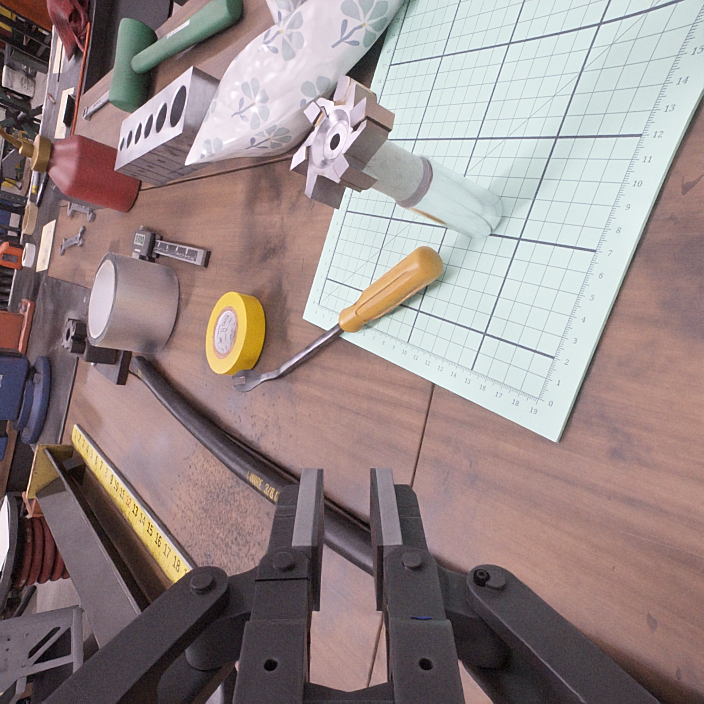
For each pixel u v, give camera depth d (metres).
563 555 0.231
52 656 3.347
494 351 0.267
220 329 0.482
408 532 0.146
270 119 0.406
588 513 0.225
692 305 0.206
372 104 0.201
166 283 0.603
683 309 0.208
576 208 0.245
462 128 0.305
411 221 0.327
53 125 1.548
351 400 0.351
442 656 0.101
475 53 0.306
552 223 0.253
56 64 1.634
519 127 0.275
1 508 2.198
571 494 0.231
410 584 0.123
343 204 0.384
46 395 1.013
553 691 0.105
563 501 0.234
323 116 0.224
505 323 0.265
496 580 0.122
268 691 0.095
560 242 0.248
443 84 0.322
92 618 0.558
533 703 0.118
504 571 0.127
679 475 0.202
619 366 0.223
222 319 0.478
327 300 0.383
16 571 2.096
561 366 0.239
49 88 1.700
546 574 0.235
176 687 0.122
